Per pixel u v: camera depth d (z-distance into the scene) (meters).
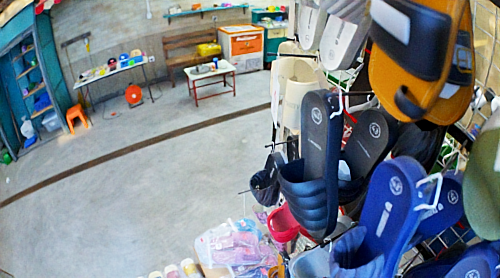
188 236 1.786
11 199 1.771
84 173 2.249
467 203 0.154
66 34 2.390
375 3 0.153
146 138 2.719
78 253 1.519
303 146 0.410
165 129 2.850
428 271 0.284
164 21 3.242
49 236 1.566
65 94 2.832
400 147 0.368
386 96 0.234
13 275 1.017
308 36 0.524
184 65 3.959
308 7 0.480
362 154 0.407
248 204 2.041
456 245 0.317
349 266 0.341
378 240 0.261
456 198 0.221
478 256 0.129
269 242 1.603
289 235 0.663
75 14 2.279
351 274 0.240
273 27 3.636
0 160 2.081
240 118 3.017
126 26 2.950
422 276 0.290
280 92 0.651
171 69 3.497
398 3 0.125
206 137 2.727
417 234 0.299
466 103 0.188
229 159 2.458
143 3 2.846
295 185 0.359
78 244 1.587
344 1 0.263
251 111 3.145
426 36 0.127
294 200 0.376
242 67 3.929
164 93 3.584
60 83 2.629
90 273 1.406
